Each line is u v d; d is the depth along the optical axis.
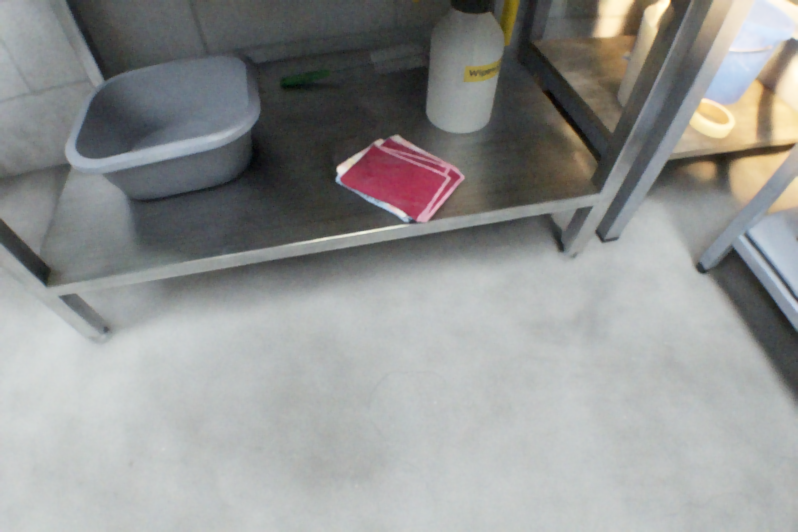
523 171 0.700
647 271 0.800
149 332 0.758
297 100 0.848
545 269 0.814
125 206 0.684
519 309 0.763
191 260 0.610
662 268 0.803
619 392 0.658
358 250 0.859
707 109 0.794
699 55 0.521
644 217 0.887
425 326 0.751
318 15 0.916
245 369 0.711
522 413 0.649
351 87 0.870
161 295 0.808
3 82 0.857
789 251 0.634
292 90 0.872
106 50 0.870
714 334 0.707
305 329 0.755
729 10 0.454
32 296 0.813
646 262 0.814
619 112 0.800
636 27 1.063
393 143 0.729
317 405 0.671
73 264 0.612
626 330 0.726
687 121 0.603
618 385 0.665
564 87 0.885
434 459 0.613
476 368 0.699
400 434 0.638
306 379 0.698
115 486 0.592
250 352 0.731
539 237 0.863
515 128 0.771
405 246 0.861
